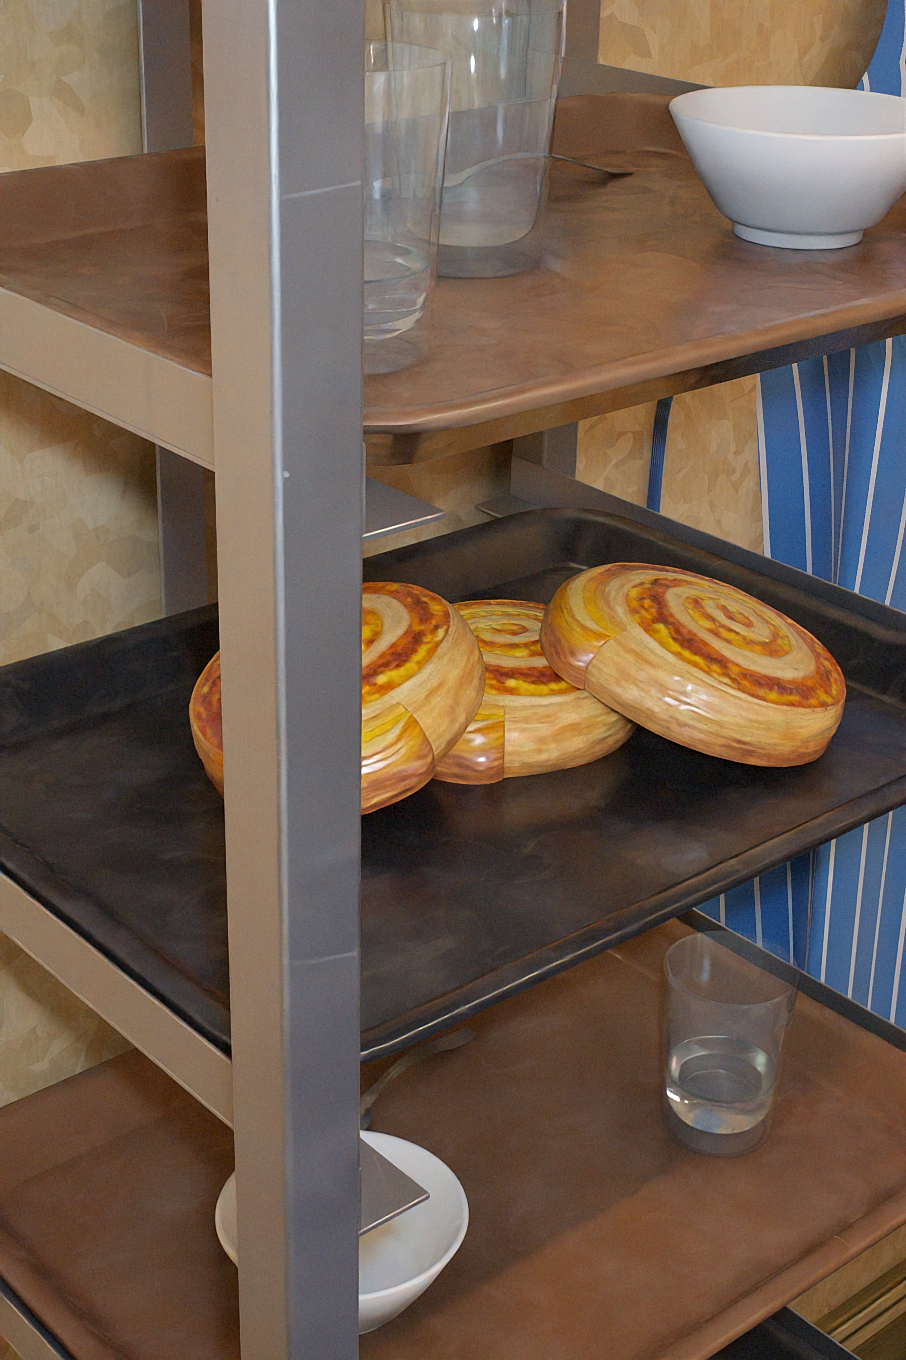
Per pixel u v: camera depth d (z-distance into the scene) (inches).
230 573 18.11
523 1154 35.36
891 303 23.07
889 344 45.51
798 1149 35.65
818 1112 36.61
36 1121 34.95
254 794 18.85
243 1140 20.94
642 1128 36.08
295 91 15.89
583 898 27.90
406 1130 35.88
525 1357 31.03
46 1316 30.53
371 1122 36.06
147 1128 35.76
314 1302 21.44
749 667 30.72
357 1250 21.63
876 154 26.89
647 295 25.91
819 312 22.61
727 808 30.27
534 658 31.75
